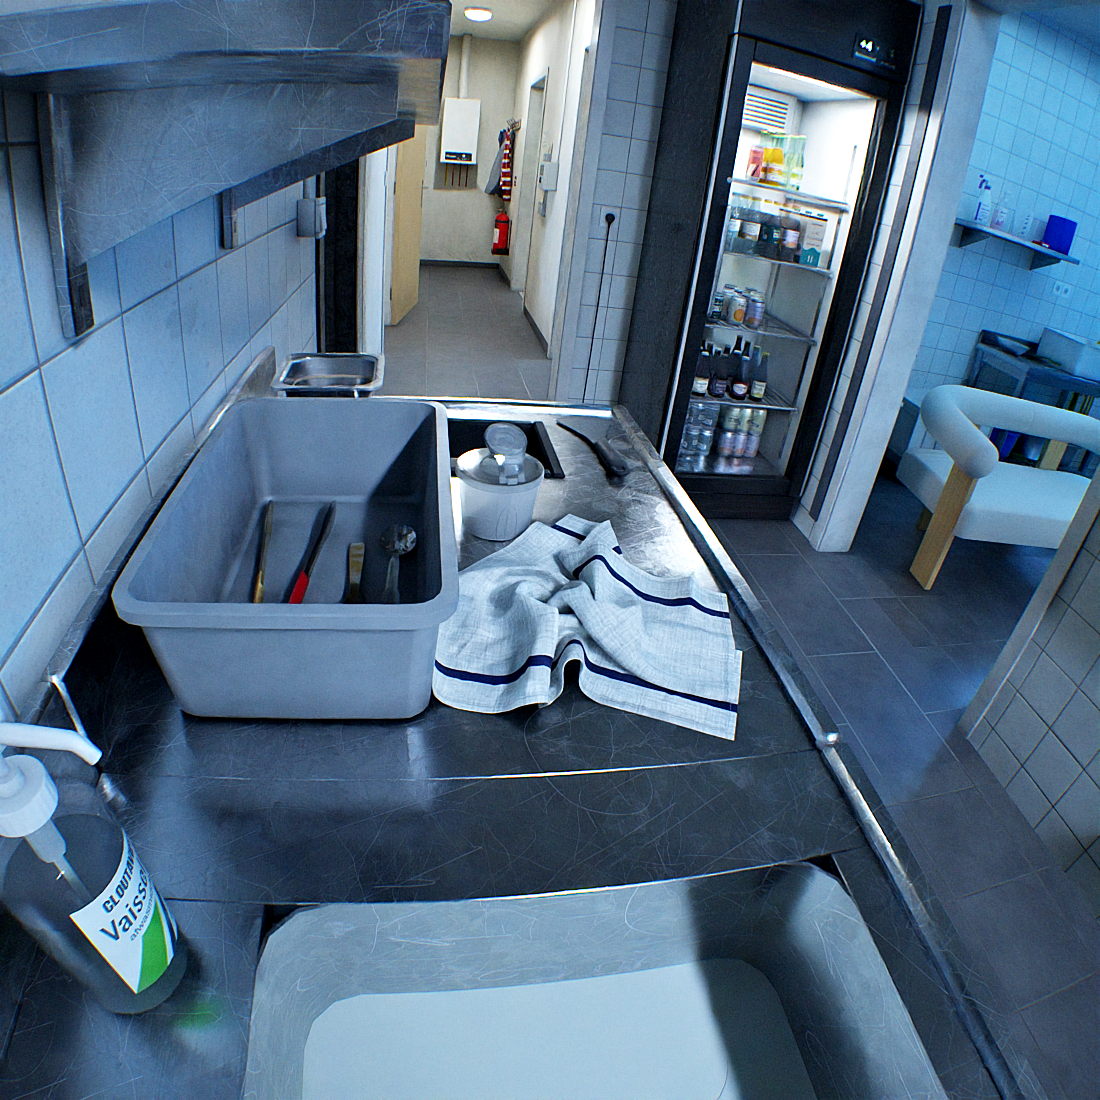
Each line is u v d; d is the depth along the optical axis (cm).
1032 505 228.1
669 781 50.5
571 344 292.7
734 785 50.6
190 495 56.2
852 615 225.9
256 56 25.1
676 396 239.6
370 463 80.5
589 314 287.2
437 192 703.8
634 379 283.6
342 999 46.1
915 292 205.0
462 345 457.7
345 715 51.4
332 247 220.6
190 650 44.9
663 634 65.3
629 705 57.2
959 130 173.7
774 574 243.8
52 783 24.3
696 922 47.4
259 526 74.8
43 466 39.6
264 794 44.9
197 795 43.8
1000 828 147.3
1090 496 134.5
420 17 24.9
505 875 42.2
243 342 91.7
